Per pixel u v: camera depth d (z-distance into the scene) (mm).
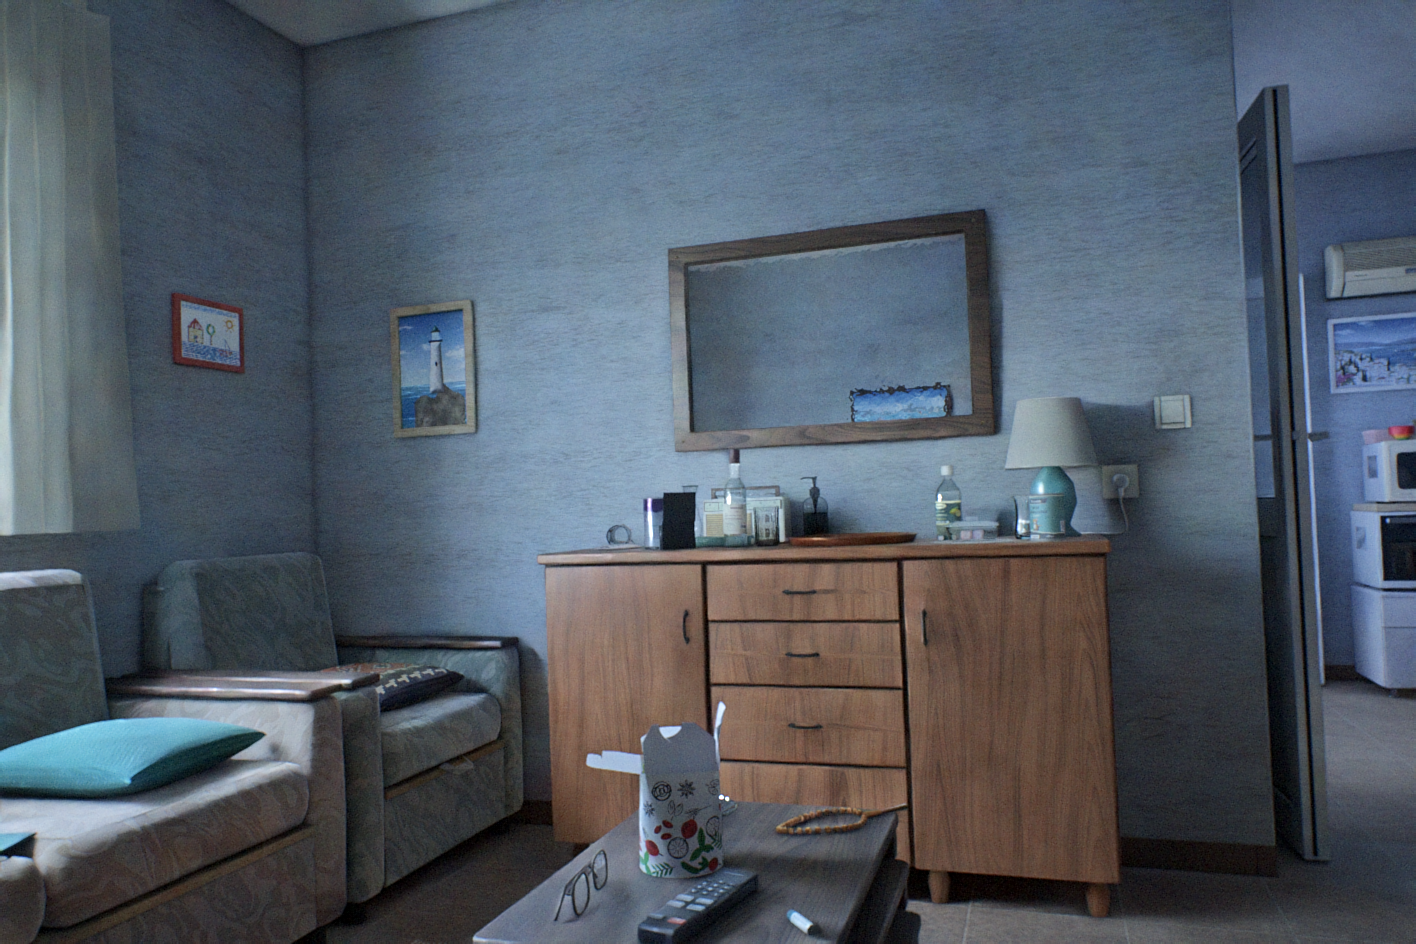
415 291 3312
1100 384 2637
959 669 2333
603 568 2623
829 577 2433
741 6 2966
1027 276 2699
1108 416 2629
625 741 2597
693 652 2541
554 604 2667
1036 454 2462
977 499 2732
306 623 3079
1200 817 2547
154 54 2879
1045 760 2270
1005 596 2302
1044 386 2681
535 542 3159
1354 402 5007
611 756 1230
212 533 3002
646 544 2694
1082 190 2657
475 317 3238
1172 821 2568
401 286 3330
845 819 1365
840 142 2866
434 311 3265
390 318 3318
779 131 2924
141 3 2844
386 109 3358
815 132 2890
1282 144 2609
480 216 3238
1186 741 2560
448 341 3260
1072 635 2255
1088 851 2238
